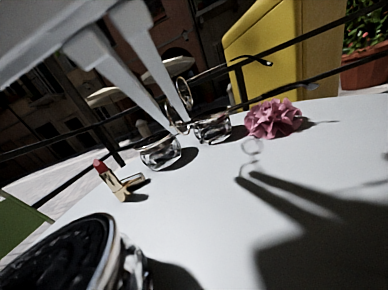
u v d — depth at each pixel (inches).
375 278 2.30
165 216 5.34
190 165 8.40
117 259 2.62
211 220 4.43
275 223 3.64
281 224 3.57
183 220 4.85
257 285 2.73
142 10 2.31
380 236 2.71
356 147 4.93
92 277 1.98
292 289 2.52
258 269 2.94
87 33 2.25
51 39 2.27
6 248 15.82
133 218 5.93
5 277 2.64
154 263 3.87
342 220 3.17
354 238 2.83
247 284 2.80
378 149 4.52
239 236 3.68
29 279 2.35
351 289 2.29
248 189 5.02
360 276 2.37
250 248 3.34
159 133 10.78
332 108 8.25
